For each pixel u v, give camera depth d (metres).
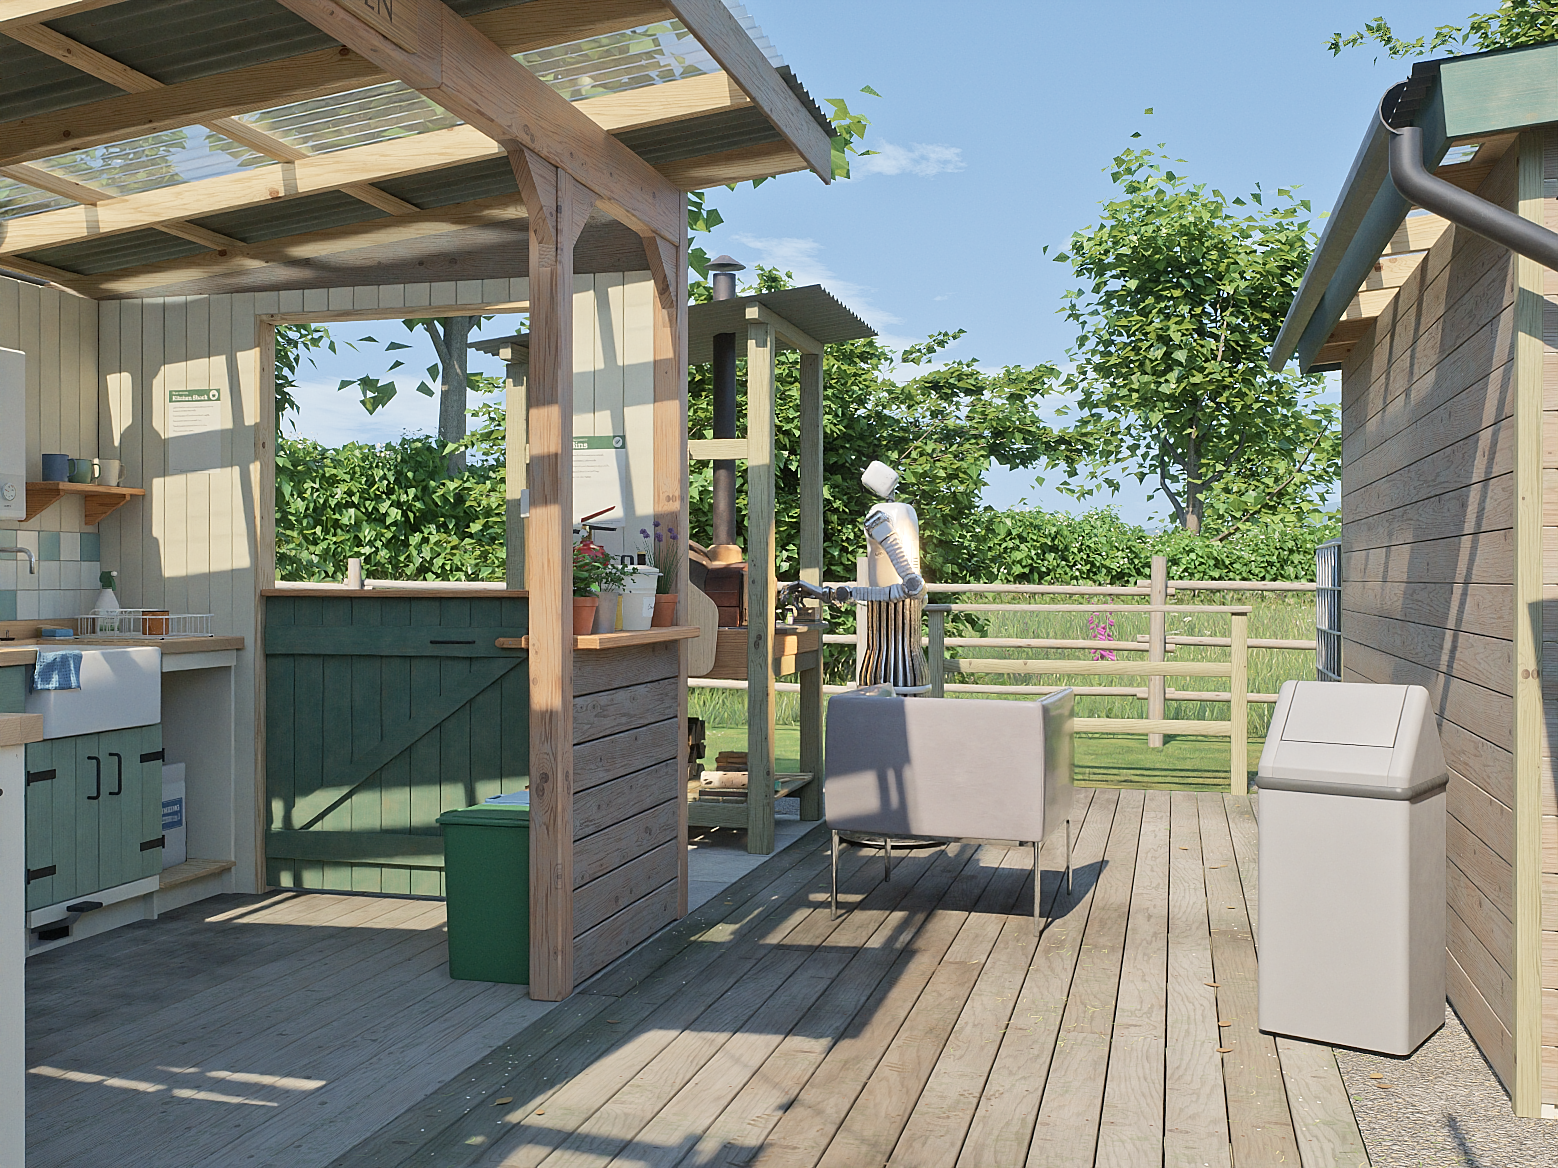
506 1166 2.819
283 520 14.681
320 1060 3.431
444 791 5.076
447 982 4.092
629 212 4.387
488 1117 3.074
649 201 4.547
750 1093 3.219
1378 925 3.455
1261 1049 3.520
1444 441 3.928
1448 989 3.858
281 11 3.554
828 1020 3.750
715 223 31.042
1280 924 3.593
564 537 3.918
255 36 3.712
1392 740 3.496
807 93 4.532
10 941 2.216
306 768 5.212
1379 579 5.183
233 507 5.254
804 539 6.816
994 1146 2.919
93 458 5.372
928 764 4.706
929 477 13.097
